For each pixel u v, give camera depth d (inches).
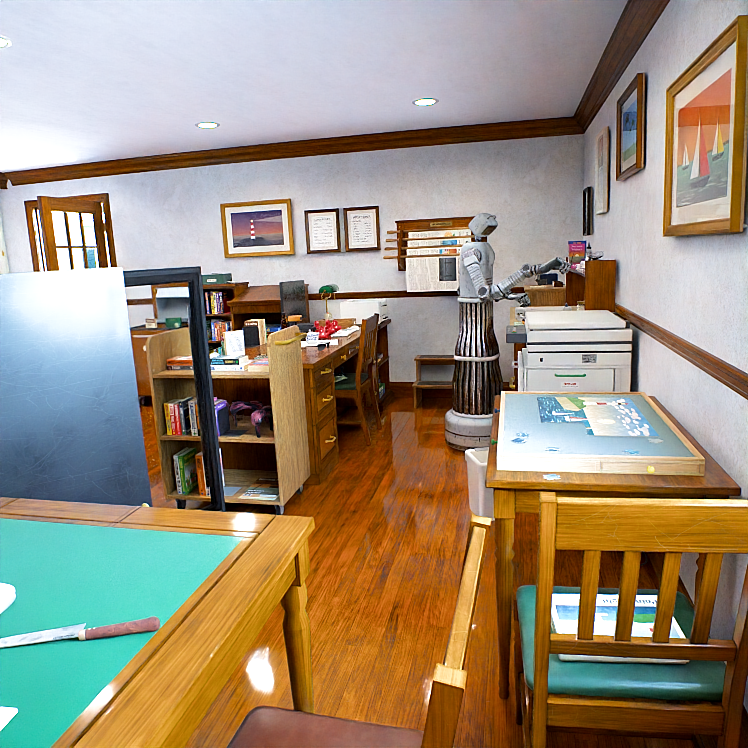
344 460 159.00
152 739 30.22
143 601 42.86
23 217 246.52
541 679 48.08
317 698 73.07
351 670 77.91
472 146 202.79
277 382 119.43
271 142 212.36
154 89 139.01
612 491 62.10
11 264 252.37
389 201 212.57
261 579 45.28
